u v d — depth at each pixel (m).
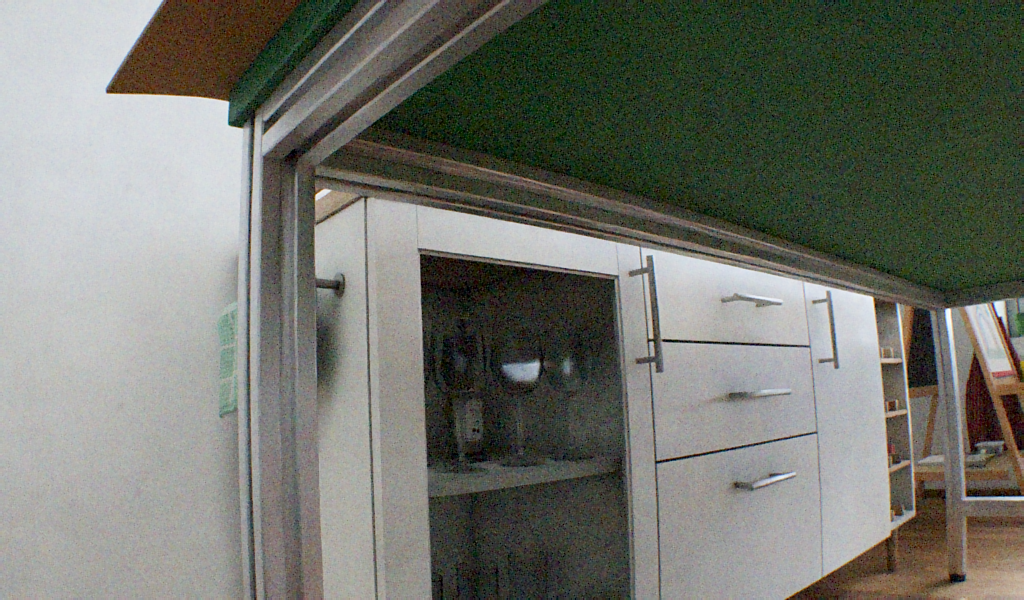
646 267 0.919
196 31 0.405
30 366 0.871
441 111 0.499
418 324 0.722
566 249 0.875
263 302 0.445
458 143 0.562
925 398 2.614
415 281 0.728
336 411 0.754
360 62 0.342
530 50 0.411
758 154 0.590
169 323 1.000
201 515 0.980
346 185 0.531
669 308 0.991
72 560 0.860
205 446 1.003
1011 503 1.316
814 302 1.305
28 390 0.865
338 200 0.771
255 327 0.444
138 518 0.925
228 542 0.997
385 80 0.374
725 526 1.005
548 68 0.435
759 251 0.865
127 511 0.918
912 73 0.417
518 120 0.518
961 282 1.361
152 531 0.933
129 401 0.947
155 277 0.998
